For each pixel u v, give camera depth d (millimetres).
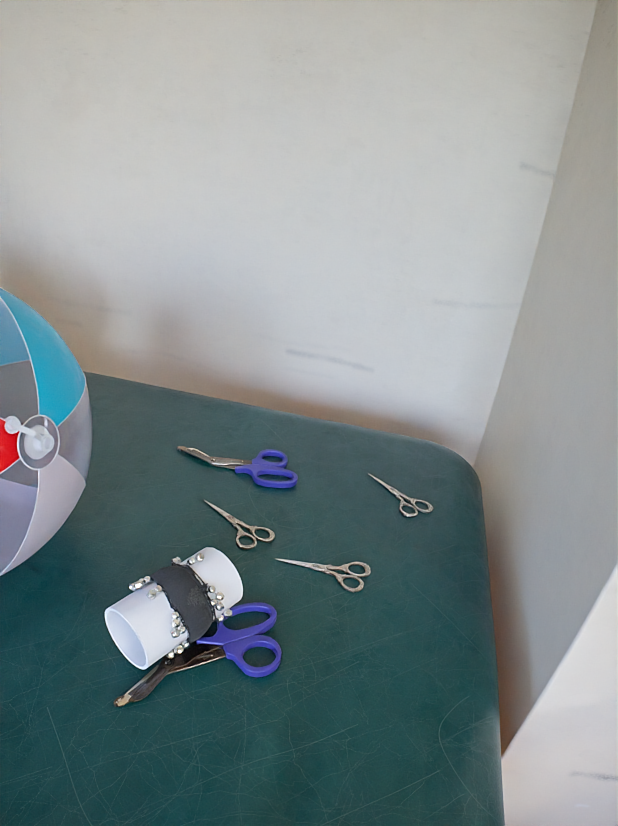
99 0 941
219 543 682
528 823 675
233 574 550
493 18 835
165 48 963
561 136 898
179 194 1093
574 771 603
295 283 1131
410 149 965
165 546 666
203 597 517
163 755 444
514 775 627
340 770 450
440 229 1021
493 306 1066
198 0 912
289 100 967
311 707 502
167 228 1132
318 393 1237
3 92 1058
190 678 513
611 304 585
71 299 1258
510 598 748
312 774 446
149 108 1022
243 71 958
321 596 624
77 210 1152
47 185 1138
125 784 419
